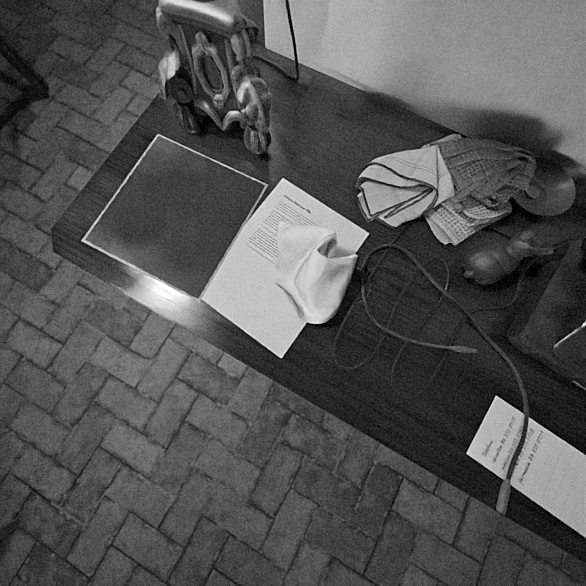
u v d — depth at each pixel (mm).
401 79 424
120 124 1353
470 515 993
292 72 461
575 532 319
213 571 957
